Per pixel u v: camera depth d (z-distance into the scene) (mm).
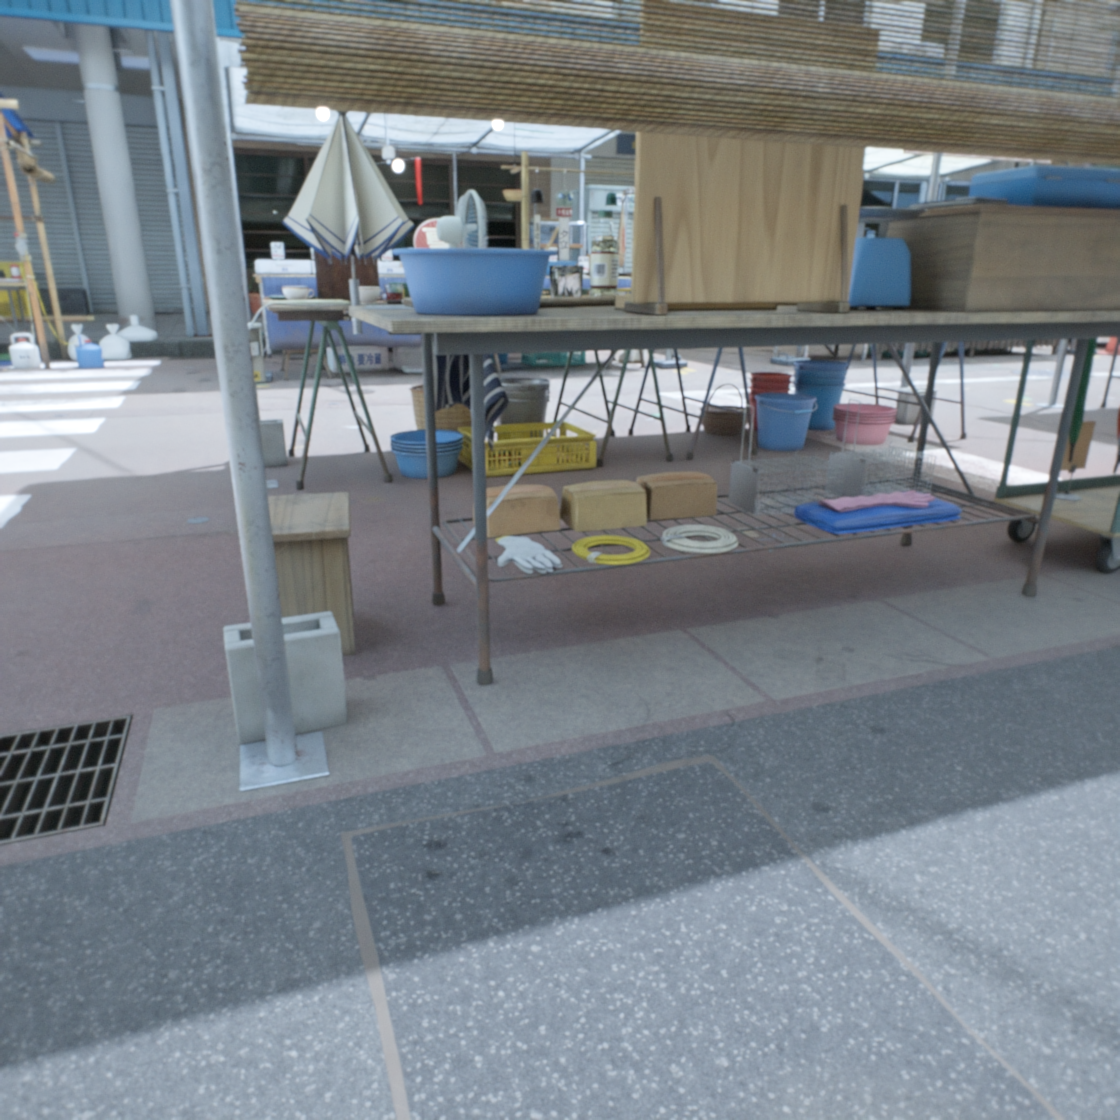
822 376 4304
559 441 3419
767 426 3889
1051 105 1366
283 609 1712
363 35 997
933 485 2381
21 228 6639
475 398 1465
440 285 1407
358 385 3100
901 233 1865
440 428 3654
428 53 1023
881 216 1686
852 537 1887
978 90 1319
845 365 4314
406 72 1023
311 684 1455
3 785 1326
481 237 3054
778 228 1541
